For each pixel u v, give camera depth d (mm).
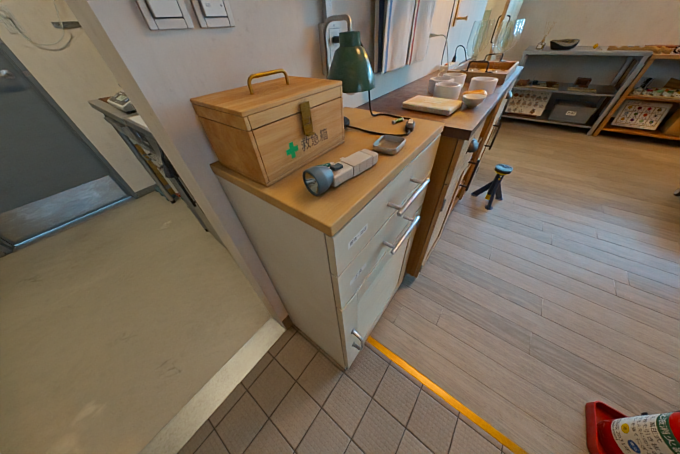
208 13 384
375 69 808
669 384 874
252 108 328
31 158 1541
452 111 726
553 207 1696
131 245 1586
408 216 711
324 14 573
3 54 1309
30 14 1300
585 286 1200
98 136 1702
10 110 1408
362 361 979
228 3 404
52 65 1423
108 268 1437
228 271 1378
